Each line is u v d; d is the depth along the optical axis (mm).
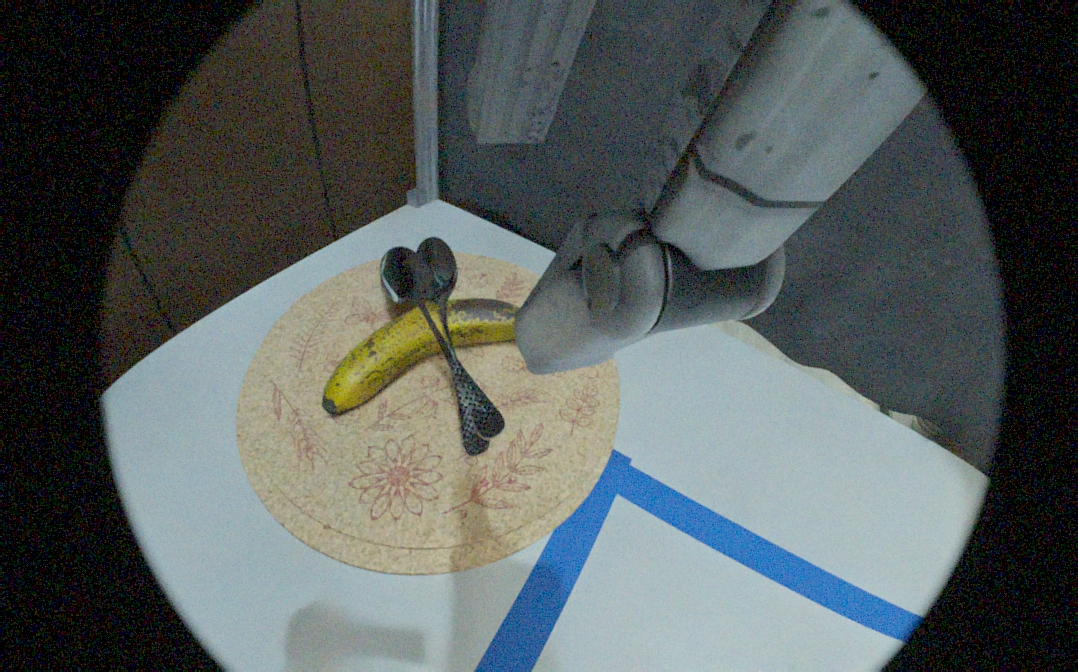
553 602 225
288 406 270
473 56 392
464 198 515
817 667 214
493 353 336
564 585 233
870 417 374
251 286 792
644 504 277
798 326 393
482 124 76
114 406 245
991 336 296
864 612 241
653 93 338
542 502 257
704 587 244
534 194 451
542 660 204
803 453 330
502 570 233
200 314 713
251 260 765
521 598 224
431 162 474
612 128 368
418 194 479
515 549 237
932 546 282
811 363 404
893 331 347
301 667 179
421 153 462
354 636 195
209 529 213
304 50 641
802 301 381
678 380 364
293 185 770
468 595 221
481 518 243
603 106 359
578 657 207
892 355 355
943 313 308
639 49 316
